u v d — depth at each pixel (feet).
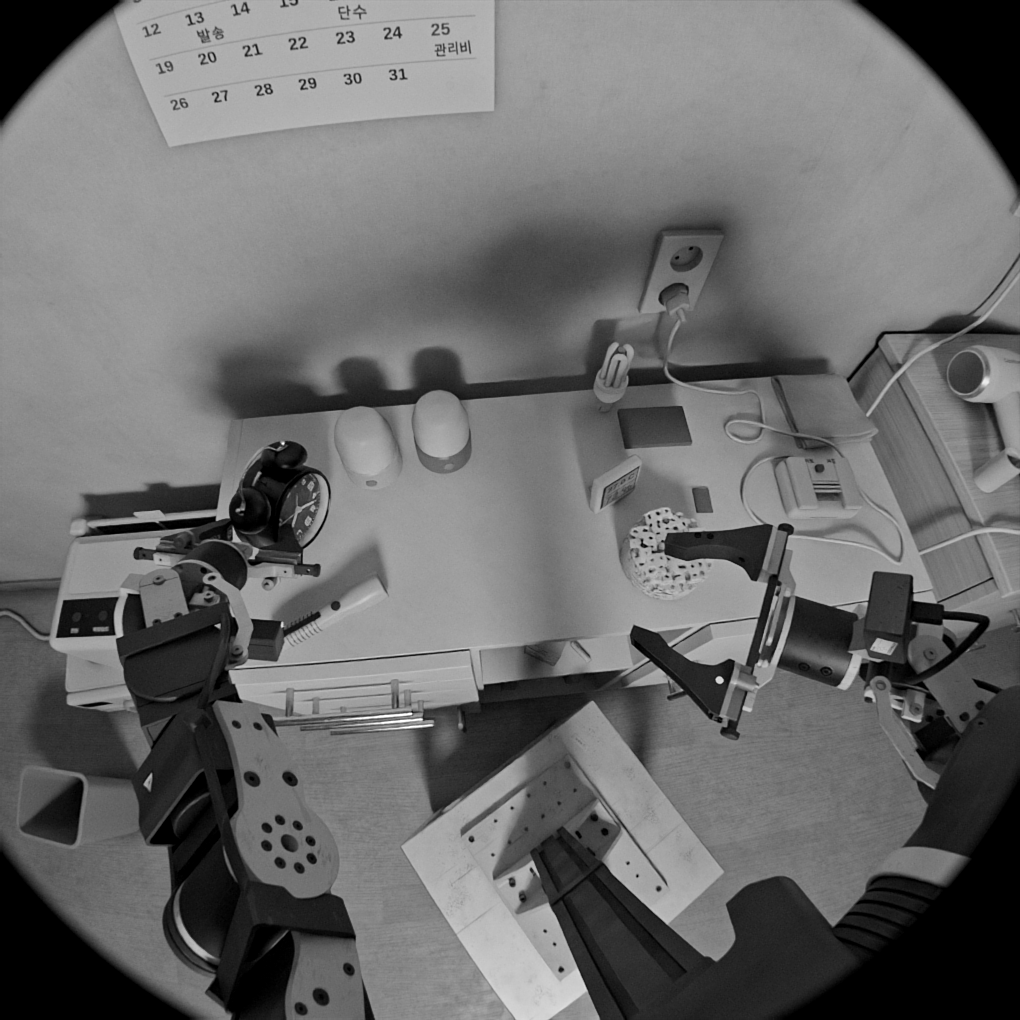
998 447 2.168
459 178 1.670
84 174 1.459
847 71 1.381
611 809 2.472
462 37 1.275
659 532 2.017
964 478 2.093
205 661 1.024
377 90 1.377
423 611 2.022
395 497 2.250
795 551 2.124
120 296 1.905
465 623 2.000
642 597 2.043
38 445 2.665
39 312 1.898
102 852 3.563
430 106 1.435
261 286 1.966
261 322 2.127
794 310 2.347
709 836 3.672
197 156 1.486
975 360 2.117
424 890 3.535
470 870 2.353
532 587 2.064
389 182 1.656
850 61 1.349
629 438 2.266
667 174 1.710
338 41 1.248
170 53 1.193
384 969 3.284
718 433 2.393
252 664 1.929
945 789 0.533
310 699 2.407
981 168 1.643
